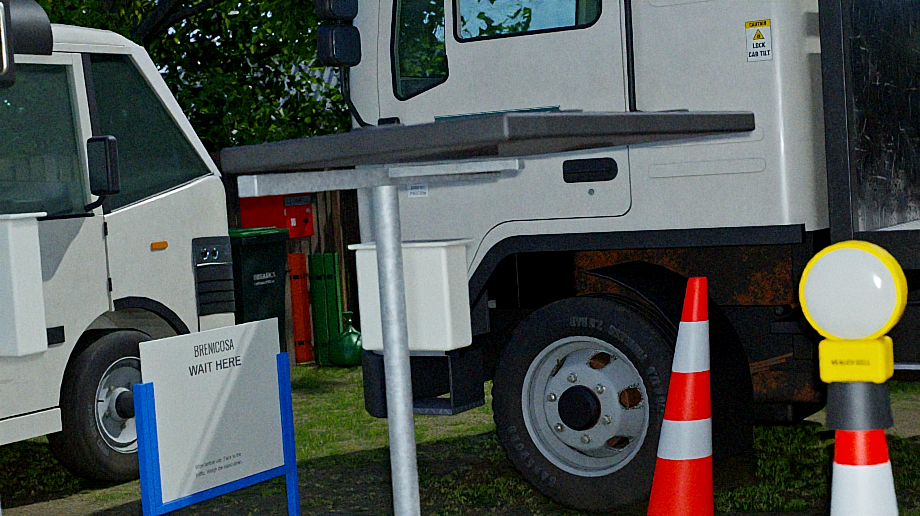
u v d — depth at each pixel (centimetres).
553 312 550.7
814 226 497.5
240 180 258.5
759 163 496.7
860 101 485.4
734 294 591.6
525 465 561.6
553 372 559.6
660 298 531.8
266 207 1009.9
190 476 432.9
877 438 233.2
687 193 511.1
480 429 741.9
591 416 540.3
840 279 232.7
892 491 234.3
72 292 639.4
